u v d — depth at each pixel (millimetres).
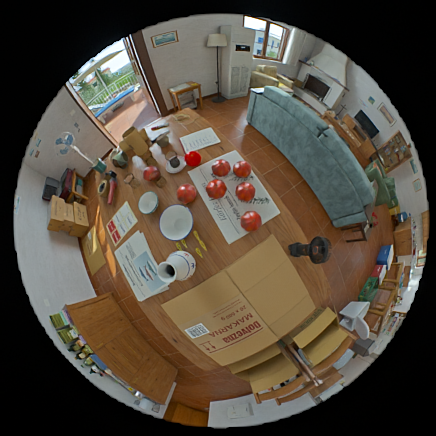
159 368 707
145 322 1090
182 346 437
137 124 1671
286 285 492
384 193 867
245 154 1469
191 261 422
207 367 401
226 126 1572
